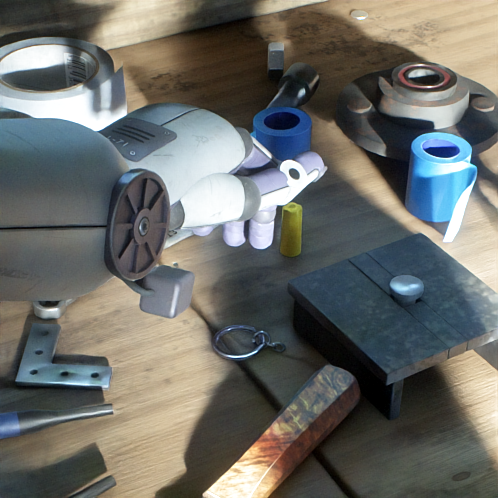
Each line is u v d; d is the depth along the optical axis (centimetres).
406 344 78.6
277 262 91.7
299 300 82.8
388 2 122.6
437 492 75.4
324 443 78.3
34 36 110.3
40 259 46.1
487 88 104.4
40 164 45.5
